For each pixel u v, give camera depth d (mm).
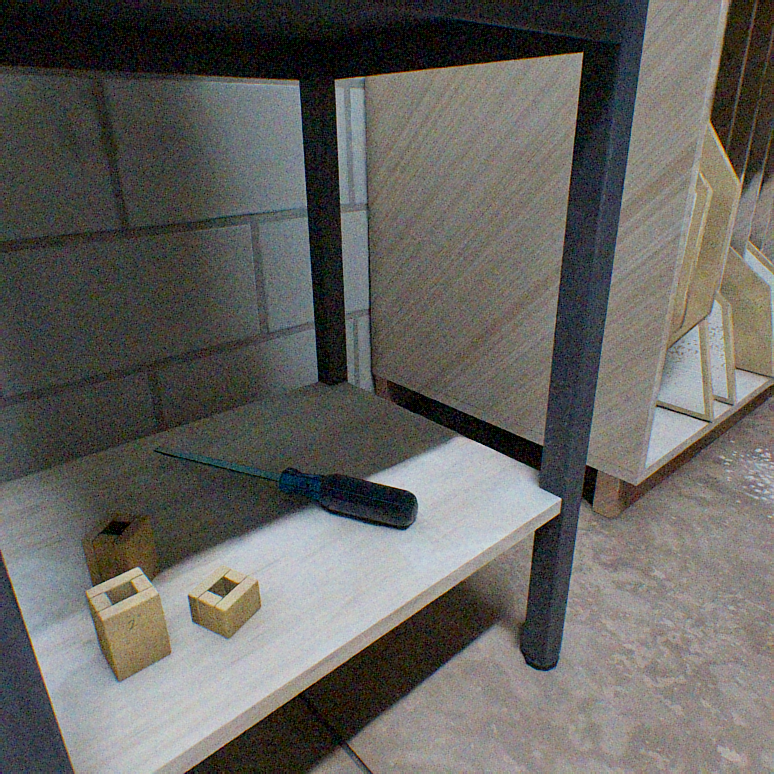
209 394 992
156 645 378
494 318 935
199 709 351
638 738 560
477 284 942
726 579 755
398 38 574
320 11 478
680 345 975
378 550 481
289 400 751
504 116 823
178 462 613
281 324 1045
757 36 974
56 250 781
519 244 862
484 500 544
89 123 764
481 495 552
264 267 991
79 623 413
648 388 772
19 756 259
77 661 383
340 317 769
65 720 345
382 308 1136
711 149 798
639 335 762
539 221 827
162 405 942
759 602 718
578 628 684
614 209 454
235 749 554
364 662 643
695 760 540
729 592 734
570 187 456
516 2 325
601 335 498
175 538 499
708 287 835
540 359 889
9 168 722
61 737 270
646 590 738
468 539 493
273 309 1025
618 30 393
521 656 648
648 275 732
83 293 818
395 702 598
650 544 820
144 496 557
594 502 886
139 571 386
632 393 791
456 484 569
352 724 576
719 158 793
